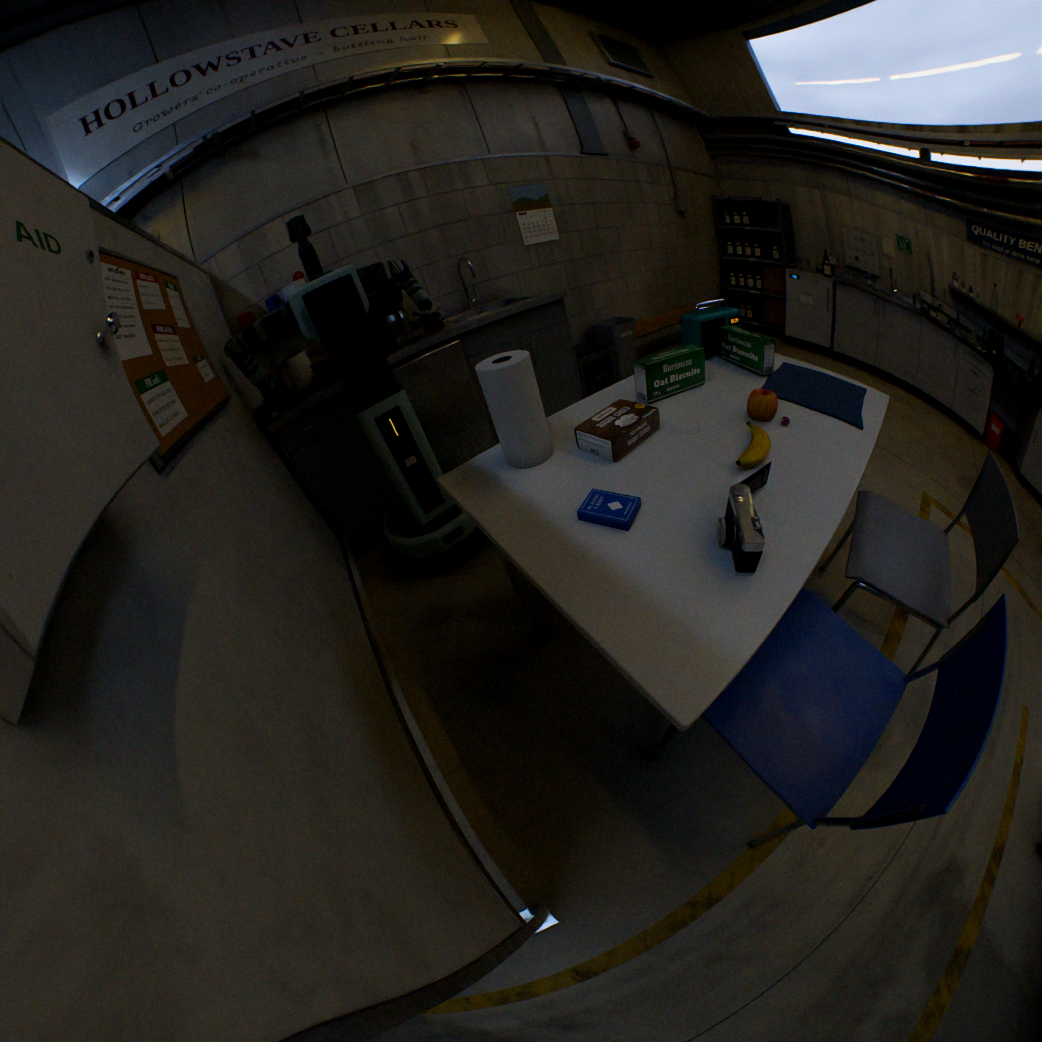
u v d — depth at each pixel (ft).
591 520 1.895
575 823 2.570
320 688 2.180
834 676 1.689
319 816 1.186
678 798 2.491
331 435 4.938
